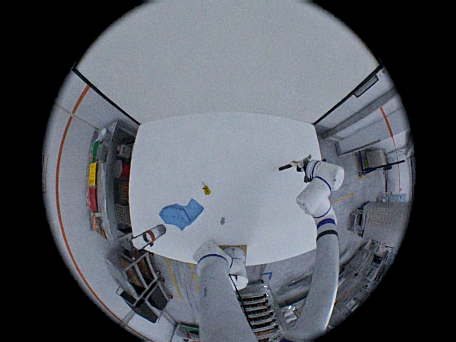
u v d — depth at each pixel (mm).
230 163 756
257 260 651
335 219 258
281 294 1127
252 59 332
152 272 1025
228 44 251
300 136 792
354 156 1580
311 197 288
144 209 702
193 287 1199
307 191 313
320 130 1457
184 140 780
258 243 675
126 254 997
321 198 271
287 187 732
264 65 358
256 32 171
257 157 762
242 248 658
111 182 1103
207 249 430
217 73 436
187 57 302
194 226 693
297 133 796
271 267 1285
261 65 362
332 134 1303
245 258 644
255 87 535
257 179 741
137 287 633
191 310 1011
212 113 814
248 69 401
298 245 661
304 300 827
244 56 318
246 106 738
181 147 773
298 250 653
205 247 465
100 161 602
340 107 724
